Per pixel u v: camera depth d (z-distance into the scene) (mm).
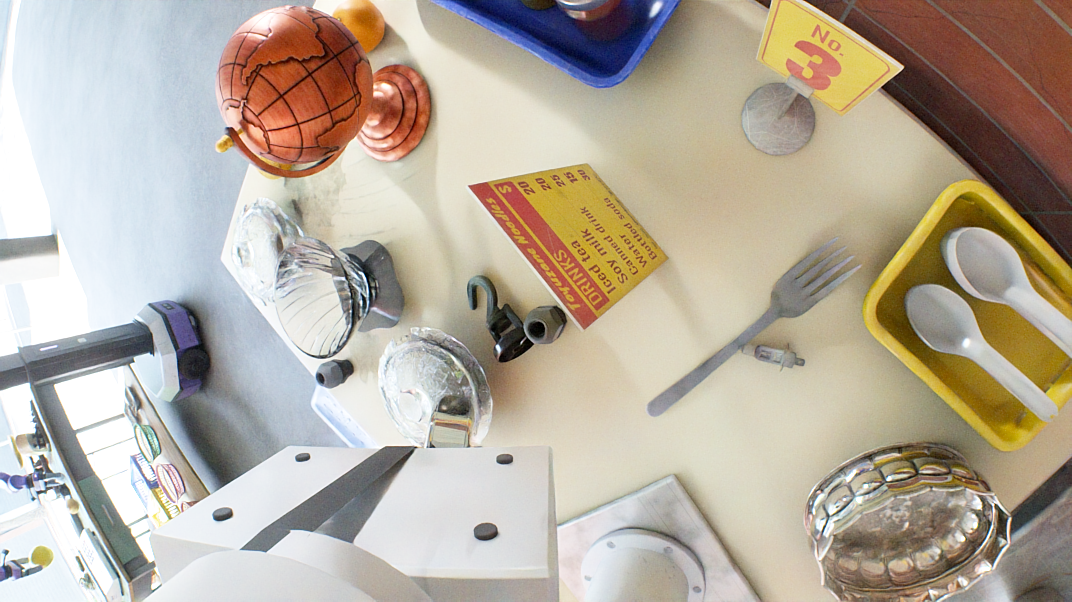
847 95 177
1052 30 126
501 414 428
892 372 281
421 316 445
